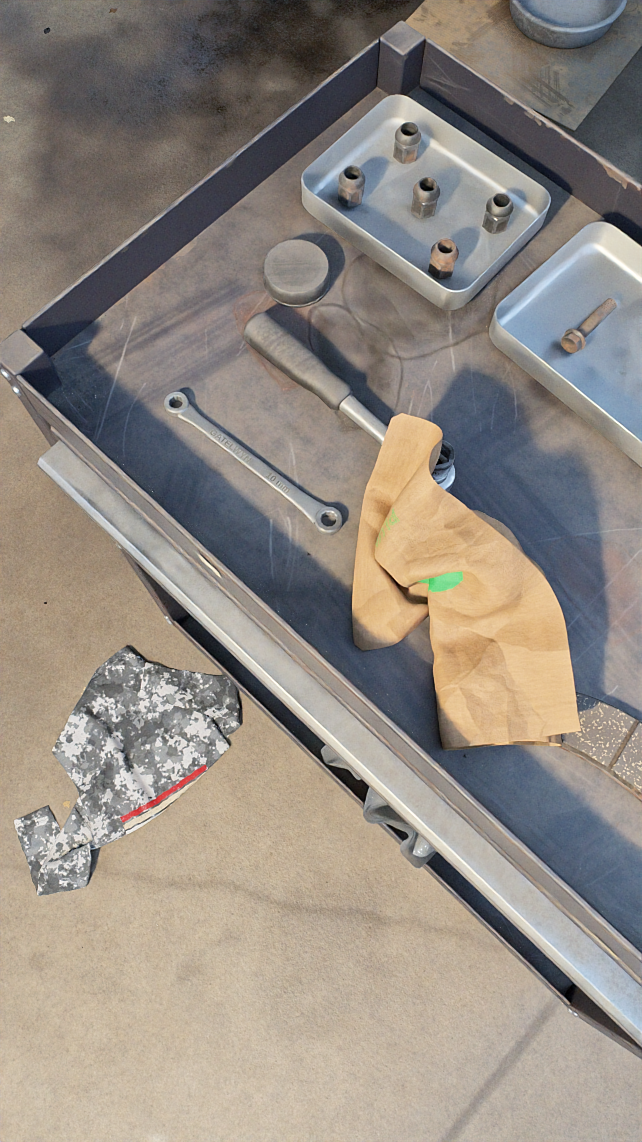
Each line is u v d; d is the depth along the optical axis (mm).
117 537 608
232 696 1359
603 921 470
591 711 545
